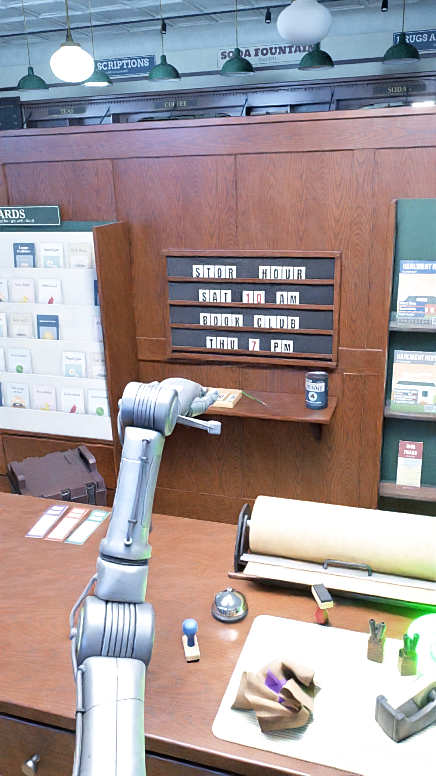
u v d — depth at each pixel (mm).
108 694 764
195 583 1489
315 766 1027
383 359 2664
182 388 1069
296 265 2821
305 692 1137
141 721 756
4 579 1527
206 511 3441
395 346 2813
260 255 2841
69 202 3084
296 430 3129
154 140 2844
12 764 1237
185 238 2968
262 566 1459
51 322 3156
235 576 1497
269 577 1419
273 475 3254
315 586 1341
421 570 1367
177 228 2963
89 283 3090
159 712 1139
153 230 3002
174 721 1119
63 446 3158
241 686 1109
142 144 2867
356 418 3000
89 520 1769
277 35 8036
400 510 3074
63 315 3131
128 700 764
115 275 2936
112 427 3053
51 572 1548
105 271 2840
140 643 835
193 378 3204
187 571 1534
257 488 3309
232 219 2858
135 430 911
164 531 1707
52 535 1702
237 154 2767
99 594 866
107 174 2965
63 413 3126
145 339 3198
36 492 2678
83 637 819
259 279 2879
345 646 1274
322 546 1421
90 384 3087
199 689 1186
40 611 1411
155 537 1680
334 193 2700
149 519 923
